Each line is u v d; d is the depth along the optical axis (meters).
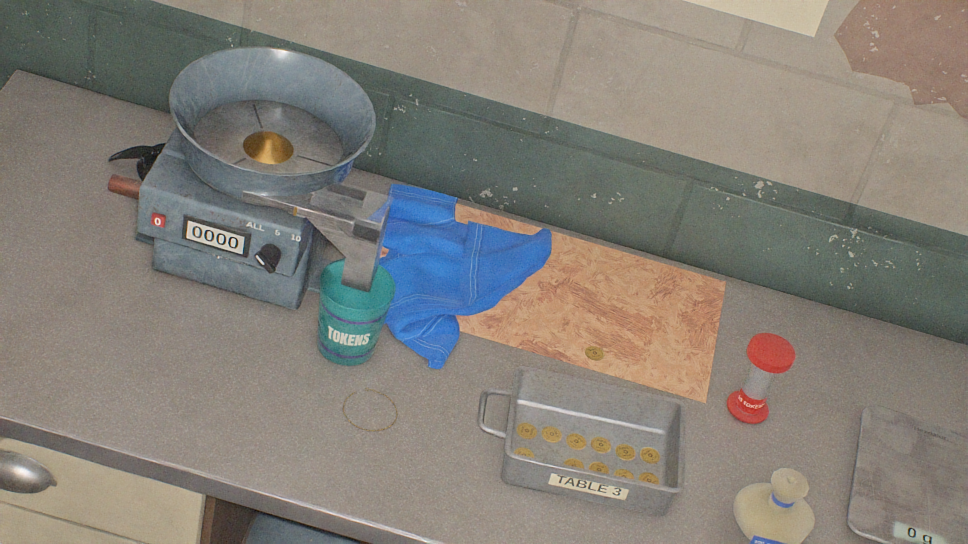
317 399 2.055
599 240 2.364
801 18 2.090
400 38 2.229
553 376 2.082
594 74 2.203
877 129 2.169
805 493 1.961
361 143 2.008
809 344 2.293
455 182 2.360
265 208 1.990
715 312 2.302
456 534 1.949
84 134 2.317
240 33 2.277
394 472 1.997
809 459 2.140
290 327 2.133
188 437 1.976
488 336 2.187
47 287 2.103
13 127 2.300
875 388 2.256
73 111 2.347
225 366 2.065
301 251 2.021
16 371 1.999
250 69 2.088
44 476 2.032
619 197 2.319
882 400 2.242
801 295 2.361
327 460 1.991
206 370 2.055
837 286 2.339
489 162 2.326
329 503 1.946
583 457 2.065
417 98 2.284
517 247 2.290
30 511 2.092
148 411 1.993
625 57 2.177
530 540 1.964
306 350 2.110
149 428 1.975
